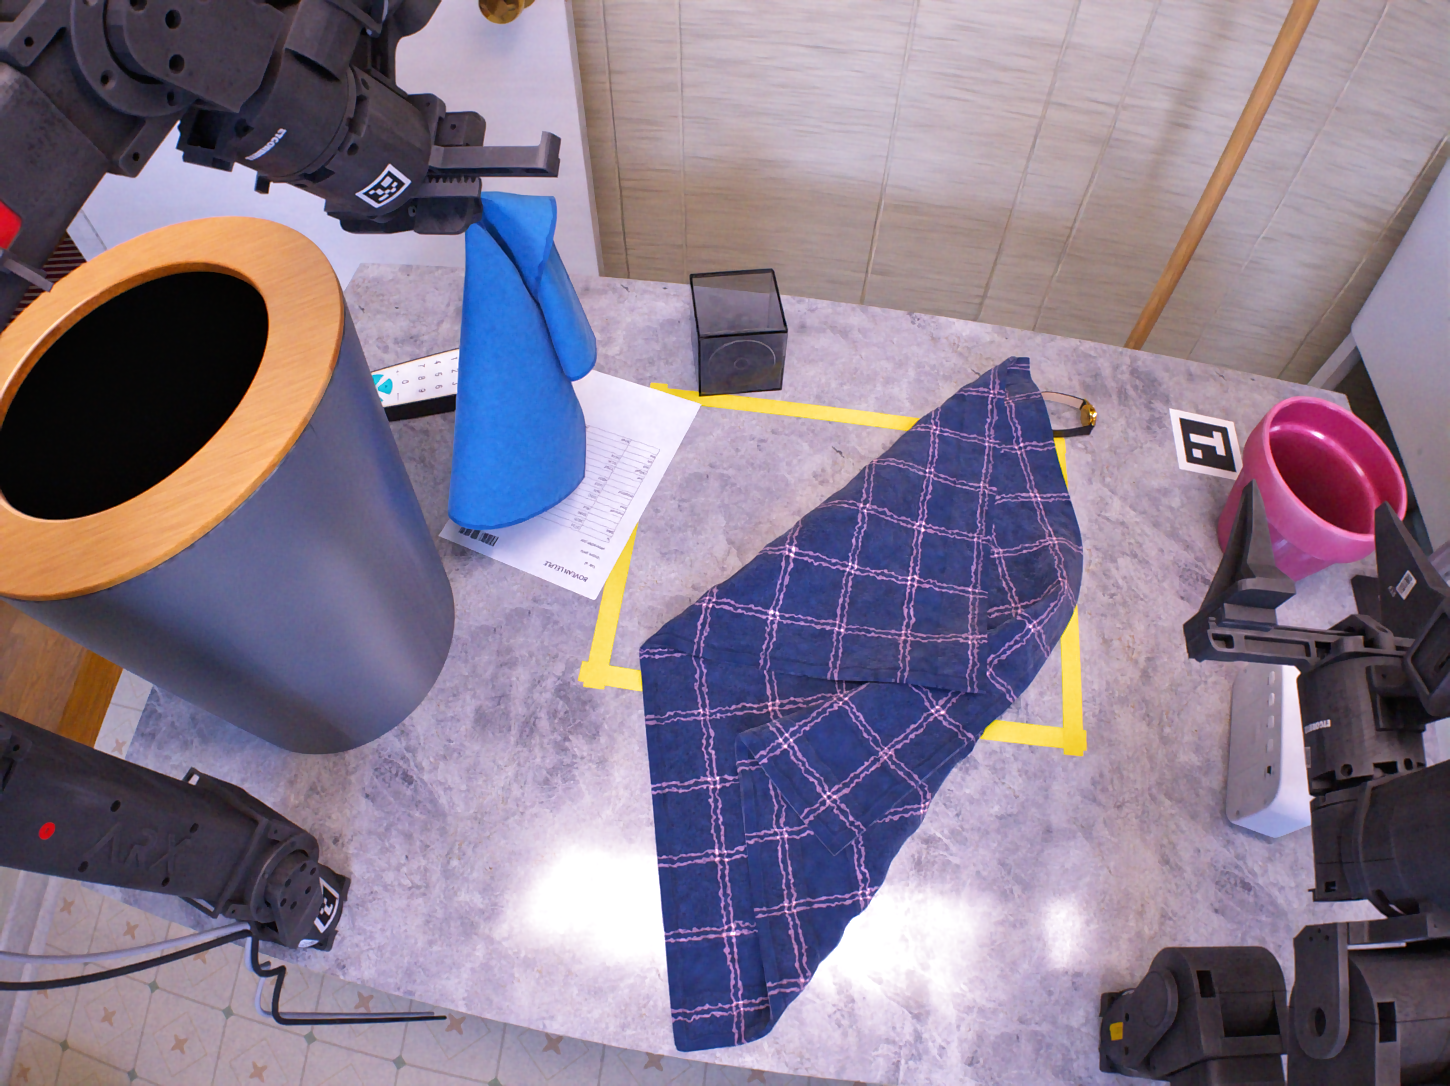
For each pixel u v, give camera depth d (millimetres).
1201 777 559
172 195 1102
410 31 322
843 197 1186
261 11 218
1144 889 520
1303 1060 272
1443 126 850
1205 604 373
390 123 312
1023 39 921
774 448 710
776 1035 482
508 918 519
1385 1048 232
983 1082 461
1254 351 1293
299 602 402
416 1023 1102
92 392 457
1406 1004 239
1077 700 593
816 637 614
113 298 437
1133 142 1013
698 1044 476
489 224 460
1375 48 796
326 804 555
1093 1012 480
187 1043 1061
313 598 410
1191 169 1027
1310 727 324
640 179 1204
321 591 413
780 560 630
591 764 574
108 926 1144
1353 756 297
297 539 373
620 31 992
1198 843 534
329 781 564
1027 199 1132
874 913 520
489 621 630
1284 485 540
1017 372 750
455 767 572
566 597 640
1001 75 971
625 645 620
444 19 867
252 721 485
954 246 1233
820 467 700
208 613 356
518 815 555
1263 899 510
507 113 983
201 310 477
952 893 525
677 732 582
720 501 683
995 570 645
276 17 224
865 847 529
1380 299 1023
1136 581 644
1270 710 523
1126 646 615
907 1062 470
